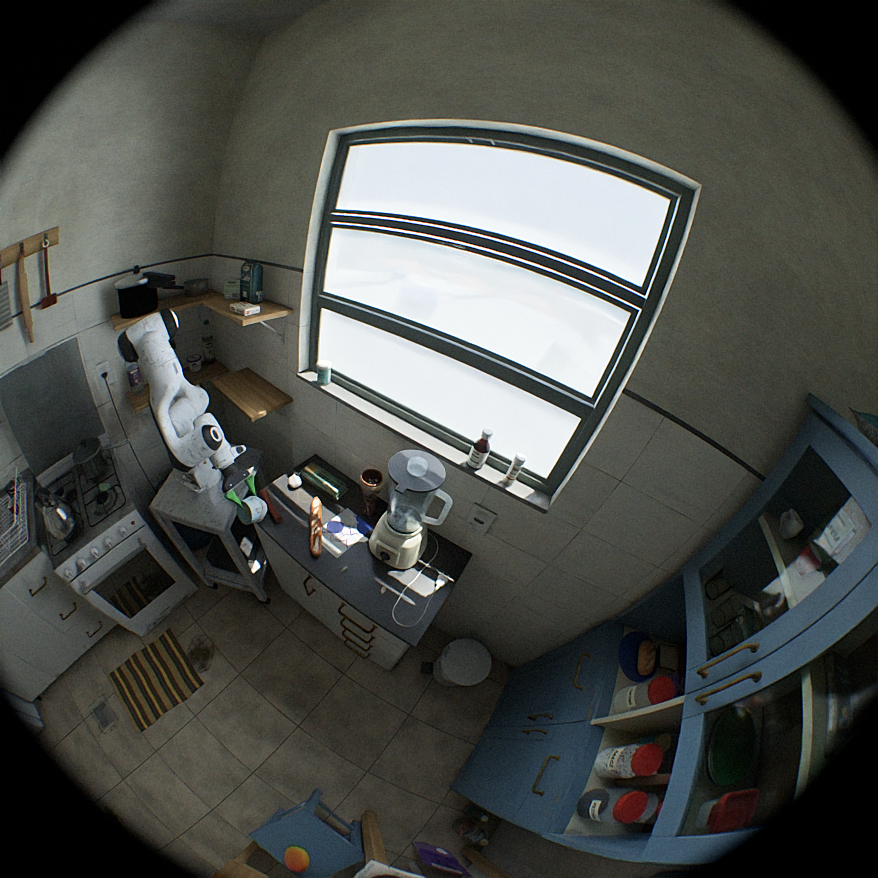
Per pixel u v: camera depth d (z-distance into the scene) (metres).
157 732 0.379
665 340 0.476
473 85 0.373
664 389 0.515
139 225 0.621
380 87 0.440
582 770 0.343
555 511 0.773
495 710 1.012
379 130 0.556
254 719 0.738
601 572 0.781
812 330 0.258
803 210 0.156
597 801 0.216
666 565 0.658
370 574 0.849
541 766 0.442
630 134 0.309
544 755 0.481
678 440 0.535
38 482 0.450
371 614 0.740
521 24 0.214
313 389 1.047
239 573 1.190
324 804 0.426
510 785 0.444
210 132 0.608
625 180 0.405
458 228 0.628
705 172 0.270
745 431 0.436
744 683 0.176
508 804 0.356
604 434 0.623
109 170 0.312
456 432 0.893
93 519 0.564
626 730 0.428
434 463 0.792
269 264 0.894
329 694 0.997
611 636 0.727
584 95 0.298
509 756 0.602
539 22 0.194
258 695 0.855
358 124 0.524
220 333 1.285
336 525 0.963
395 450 0.967
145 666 0.636
